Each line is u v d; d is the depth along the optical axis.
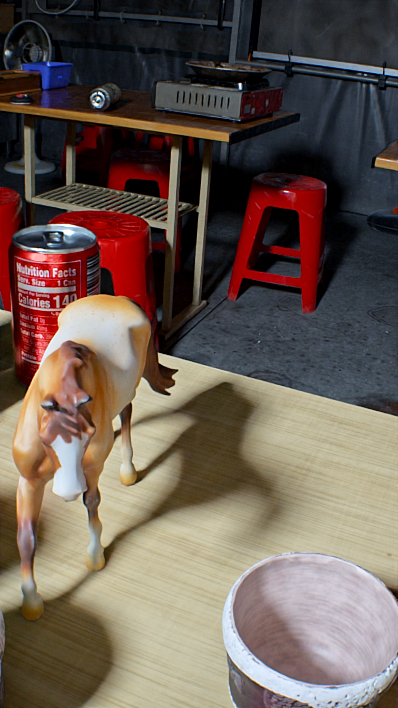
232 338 2.326
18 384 0.514
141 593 0.342
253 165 4.096
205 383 0.545
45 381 0.243
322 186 2.527
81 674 0.293
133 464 0.419
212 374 0.560
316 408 0.528
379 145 3.785
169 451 0.458
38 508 0.308
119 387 0.332
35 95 2.130
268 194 2.455
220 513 0.406
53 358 0.254
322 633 0.305
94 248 0.477
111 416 0.319
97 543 0.355
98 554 0.353
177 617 0.331
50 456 0.245
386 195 3.886
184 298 2.597
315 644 0.306
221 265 2.968
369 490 0.440
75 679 0.290
